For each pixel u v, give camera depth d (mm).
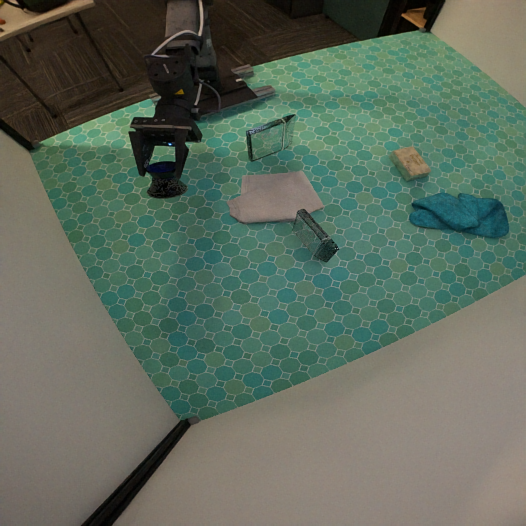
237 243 890
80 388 514
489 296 821
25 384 401
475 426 266
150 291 863
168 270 875
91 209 919
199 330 838
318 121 978
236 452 459
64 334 584
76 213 917
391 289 856
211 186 929
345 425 411
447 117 983
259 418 614
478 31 926
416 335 783
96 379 581
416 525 170
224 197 921
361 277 864
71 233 903
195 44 565
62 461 356
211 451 504
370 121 978
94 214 915
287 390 777
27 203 766
